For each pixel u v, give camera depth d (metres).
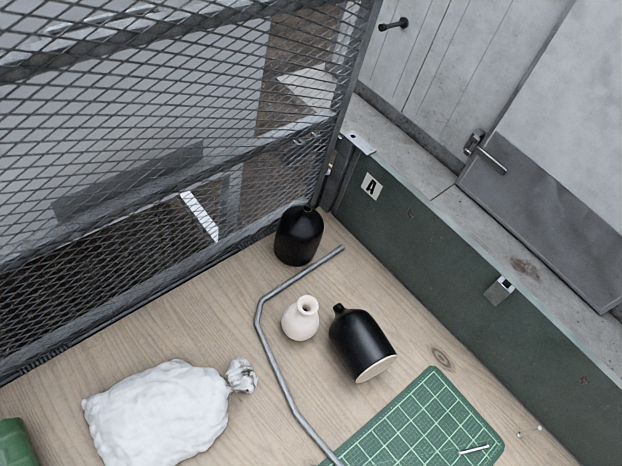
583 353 0.876
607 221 1.813
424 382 1.083
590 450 0.963
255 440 0.918
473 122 2.250
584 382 0.903
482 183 2.274
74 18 0.616
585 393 0.912
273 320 1.115
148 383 0.867
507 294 0.950
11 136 0.682
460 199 2.369
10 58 0.454
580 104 1.694
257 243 1.258
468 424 1.029
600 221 1.838
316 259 1.265
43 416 0.846
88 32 0.515
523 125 1.947
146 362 0.976
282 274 1.209
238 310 1.113
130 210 0.799
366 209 1.249
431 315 1.221
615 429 0.881
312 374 1.044
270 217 1.284
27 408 0.847
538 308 0.929
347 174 1.243
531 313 0.948
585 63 1.603
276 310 1.135
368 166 1.162
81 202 0.734
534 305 0.932
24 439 0.749
